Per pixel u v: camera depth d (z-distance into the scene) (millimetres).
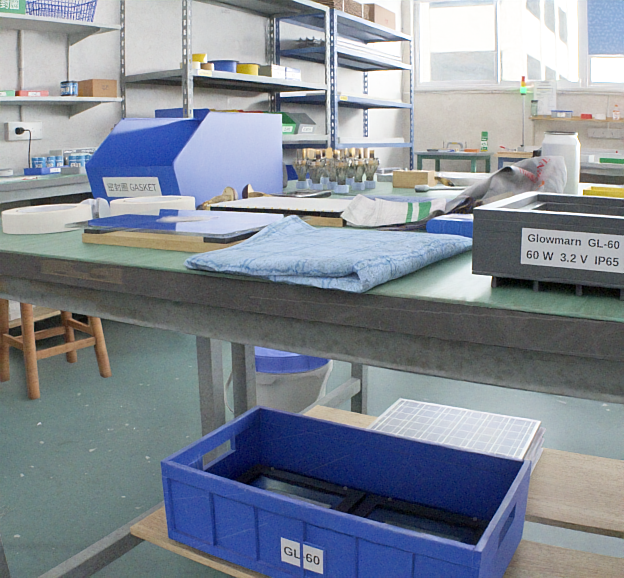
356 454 1257
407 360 495
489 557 893
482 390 2389
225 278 523
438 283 479
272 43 4699
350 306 471
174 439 2017
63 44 3111
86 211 822
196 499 1103
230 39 4276
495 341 422
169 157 1252
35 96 2720
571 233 422
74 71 3201
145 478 1767
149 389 2435
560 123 6067
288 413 1323
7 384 2453
